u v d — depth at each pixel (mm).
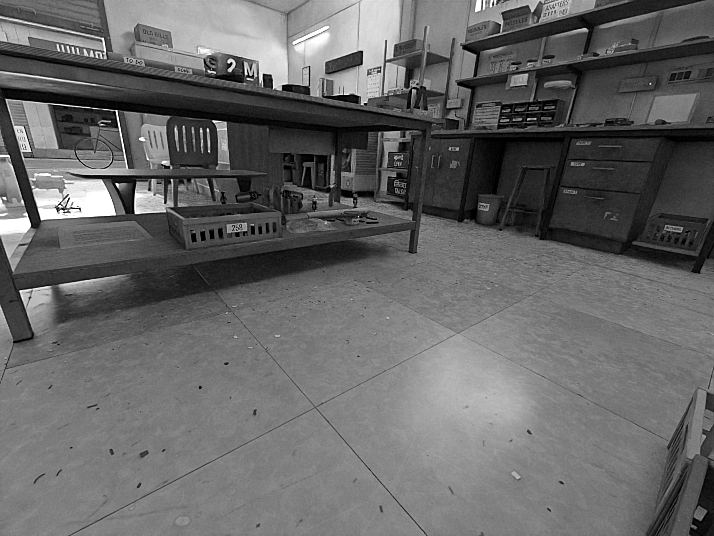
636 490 606
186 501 548
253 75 5859
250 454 639
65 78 860
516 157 3213
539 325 1209
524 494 588
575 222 2396
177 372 860
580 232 2399
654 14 2299
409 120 1689
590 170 2267
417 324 1171
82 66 872
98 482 572
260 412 742
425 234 2572
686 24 2190
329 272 1642
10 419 691
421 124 1754
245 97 1154
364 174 4521
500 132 2664
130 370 858
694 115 2235
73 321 1078
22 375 821
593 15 2362
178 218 1195
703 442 654
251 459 628
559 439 710
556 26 2581
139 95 1338
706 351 1090
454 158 3093
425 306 1317
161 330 1051
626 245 2349
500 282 1623
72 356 903
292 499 560
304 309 1241
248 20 5592
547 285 1614
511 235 2691
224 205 1509
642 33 2364
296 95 1215
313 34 5393
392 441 684
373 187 4686
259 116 1925
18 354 900
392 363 943
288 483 586
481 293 1475
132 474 588
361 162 4425
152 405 747
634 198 2108
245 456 634
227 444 658
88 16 4318
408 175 3558
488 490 592
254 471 605
